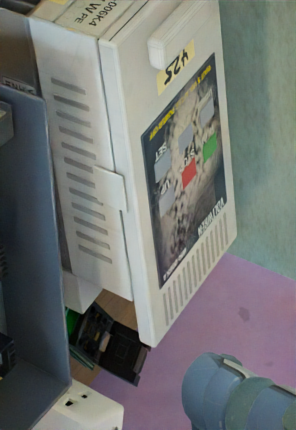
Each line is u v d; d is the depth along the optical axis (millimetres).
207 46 800
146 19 730
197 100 801
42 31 742
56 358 774
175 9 752
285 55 975
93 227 805
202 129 816
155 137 766
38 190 720
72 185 798
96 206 793
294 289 1068
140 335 833
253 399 206
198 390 217
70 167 790
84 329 917
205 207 844
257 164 1045
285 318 1040
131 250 793
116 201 772
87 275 838
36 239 739
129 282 812
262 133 1026
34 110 694
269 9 965
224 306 1060
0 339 744
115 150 753
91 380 982
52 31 736
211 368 218
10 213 745
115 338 936
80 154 777
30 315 773
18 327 786
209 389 215
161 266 809
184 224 823
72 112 762
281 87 992
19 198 734
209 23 796
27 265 755
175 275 832
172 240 814
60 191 810
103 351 988
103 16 732
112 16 731
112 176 762
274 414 199
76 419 812
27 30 754
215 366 218
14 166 725
